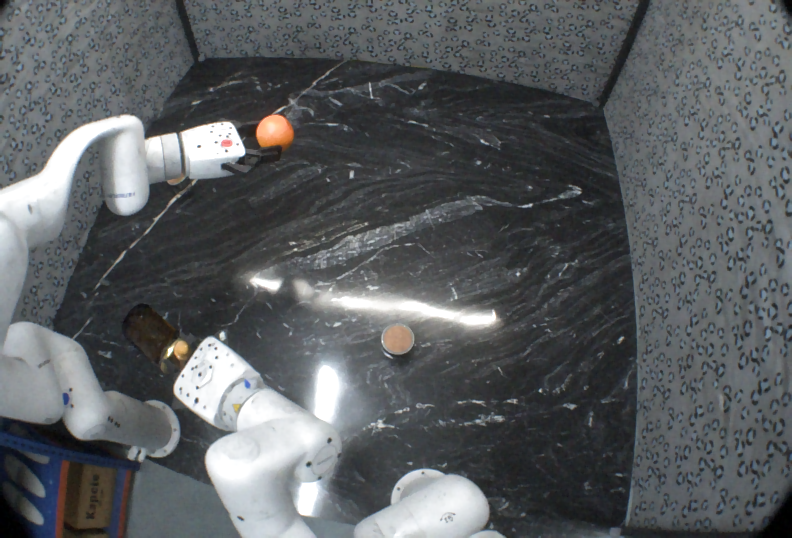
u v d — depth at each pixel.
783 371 0.357
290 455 0.362
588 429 0.753
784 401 0.337
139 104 1.073
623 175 1.049
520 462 0.727
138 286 0.885
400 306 0.883
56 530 0.739
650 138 0.890
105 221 0.972
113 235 0.951
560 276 0.922
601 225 0.992
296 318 0.864
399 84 1.218
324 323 0.861
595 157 1.105
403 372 0.816
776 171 0.421
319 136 1.107
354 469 0.721
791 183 0.385
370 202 1.005
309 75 1.239
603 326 0.863
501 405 0.784
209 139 0.628
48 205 0.354
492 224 0.984
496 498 0.693
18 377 0.340
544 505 0.680
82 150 0.394
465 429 0.762
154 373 0.788
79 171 0.870
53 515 0.762
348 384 0.802
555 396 0.791
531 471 0.717
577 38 1.036
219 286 0.893
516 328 0.862
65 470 0.872
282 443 0.368
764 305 0.434
